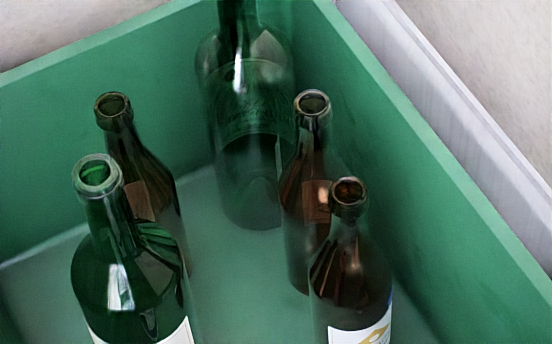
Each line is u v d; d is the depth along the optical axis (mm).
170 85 941
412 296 941
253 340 936
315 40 913
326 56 904
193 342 822
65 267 987
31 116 890
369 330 840
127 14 964
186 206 1015
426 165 810
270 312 950
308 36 923
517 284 752
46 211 974
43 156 926
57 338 948
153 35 893
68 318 958
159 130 972
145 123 958
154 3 970
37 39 934
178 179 1028
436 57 937
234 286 966
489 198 938
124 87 917
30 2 902
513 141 879
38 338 949
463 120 922
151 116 955
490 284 791
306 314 947
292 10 933
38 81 868
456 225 804
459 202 784
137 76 915
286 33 960
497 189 916
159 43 902
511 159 885
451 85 928
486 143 903
